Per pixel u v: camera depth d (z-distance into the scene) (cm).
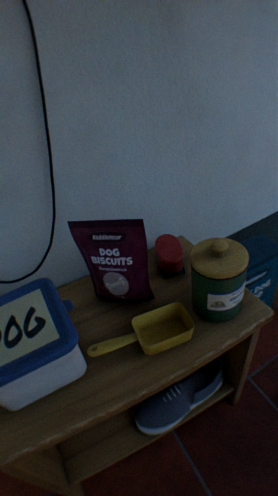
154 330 49.1
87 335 50.5
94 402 39.0
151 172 62.5
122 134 55.0
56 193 54.7
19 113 44.2
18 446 34.1
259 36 57.1
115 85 49.3
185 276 60.0
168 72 52.5
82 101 48.1
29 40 39.2
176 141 61.5
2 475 63.7
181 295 55.6
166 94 54.7
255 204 85.6
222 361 68.2
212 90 59.0
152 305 54.6
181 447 65.5
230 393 70.9
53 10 38.4
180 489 57.0
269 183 84.2
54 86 44.6
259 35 57.0
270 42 59.2
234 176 75.2
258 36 57.0
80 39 42.5
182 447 65.4
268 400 71.5
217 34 52.6
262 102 67.2
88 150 53.4
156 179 64.0
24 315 42.7
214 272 41.5
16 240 55.2
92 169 55.8
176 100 56.4
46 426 36.4
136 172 60.8
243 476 56.8
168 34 48.4
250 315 48.1
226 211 80.5
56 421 36.9
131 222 45.3
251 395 73.8
